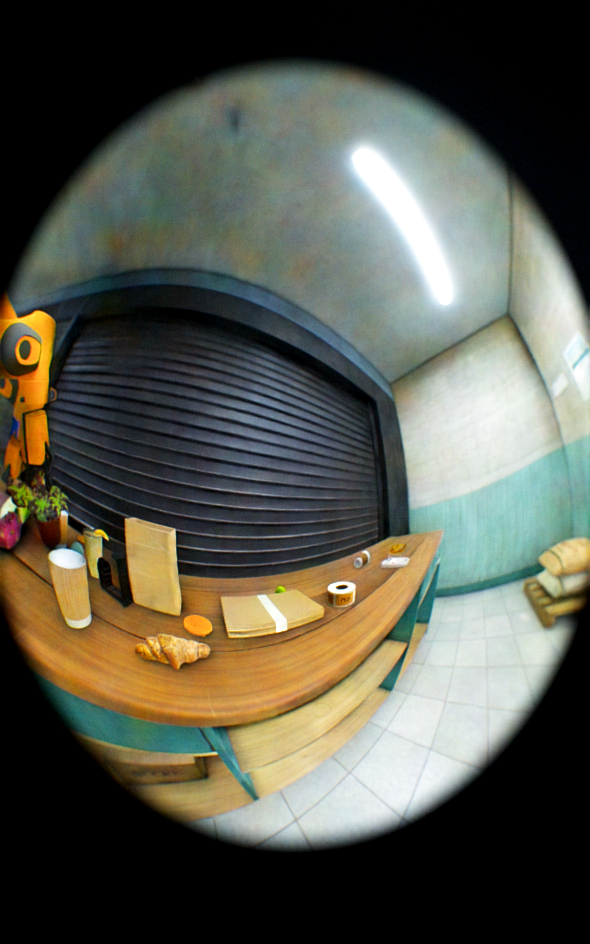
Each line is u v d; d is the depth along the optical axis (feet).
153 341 2.234
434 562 2.165
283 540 3.137
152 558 0.840
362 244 2.254
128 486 1.665
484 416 2.740
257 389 3.511
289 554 3.137
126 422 1.788
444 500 4.487
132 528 0.783
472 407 3.339
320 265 3.157
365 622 0.964
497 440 2.091
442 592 3.302
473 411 3.302
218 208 1.162
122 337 1.620
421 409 5.901
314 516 3.648
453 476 4.222
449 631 1.390
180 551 2.057
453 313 2.601
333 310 4.553
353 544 4.158
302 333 4.259
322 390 4.678
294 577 2.387
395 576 1.694
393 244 1.848
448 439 4.575
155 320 2.250
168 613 0.758
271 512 3.127
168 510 2.097
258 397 3.489
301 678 0.488
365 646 0.667
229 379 3.187
